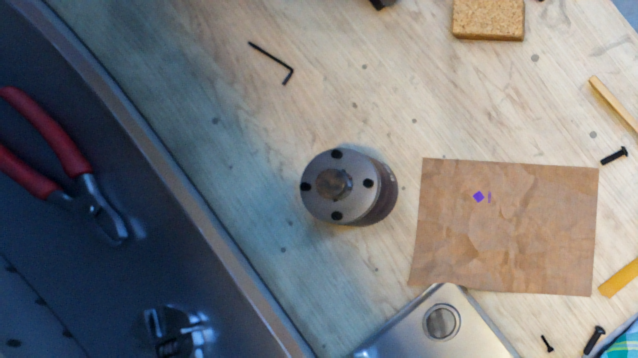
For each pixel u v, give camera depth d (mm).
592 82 943
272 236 954
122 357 582
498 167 960
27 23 618
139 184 599
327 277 946
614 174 959
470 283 922
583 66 979
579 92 974
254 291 590
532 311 936
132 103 985
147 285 589
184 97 980
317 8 994
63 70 612
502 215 952
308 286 945
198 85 982
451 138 968
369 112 974
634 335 895
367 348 930
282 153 968
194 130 974
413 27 989
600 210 953
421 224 952
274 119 974
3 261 591
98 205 584
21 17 606
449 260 935
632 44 982
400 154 966
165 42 990
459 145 967
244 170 966
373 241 951
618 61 979
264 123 974
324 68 983
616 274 935
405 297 941
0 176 601
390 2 955
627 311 935
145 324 570
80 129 606
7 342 542
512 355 900
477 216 953
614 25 986
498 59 982
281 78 982
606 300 937
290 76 978
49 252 593
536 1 992
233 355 580
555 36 985
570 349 930
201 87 981
